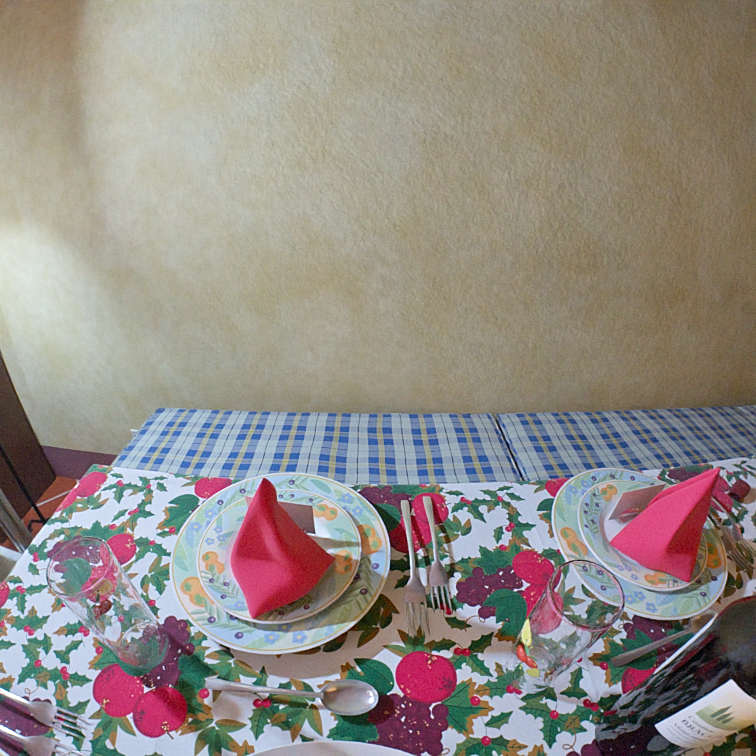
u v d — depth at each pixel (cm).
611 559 38.1
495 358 116.4
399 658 31.8
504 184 92.4
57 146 84.8
